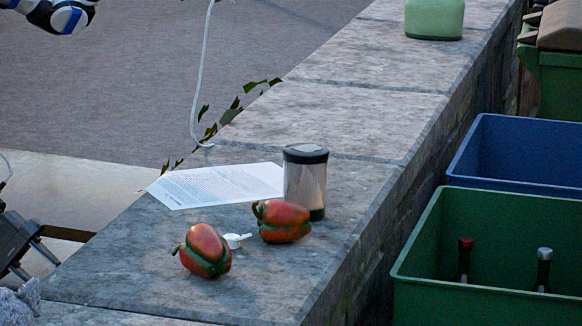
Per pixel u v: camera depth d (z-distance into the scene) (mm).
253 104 3275
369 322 2785
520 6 4921
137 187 4311
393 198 2778
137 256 2322
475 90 4088
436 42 3991
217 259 2202
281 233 2373
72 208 4105
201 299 2160
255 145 2963
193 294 2177
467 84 3724
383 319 2907
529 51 3876
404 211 3070
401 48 3900
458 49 3915
